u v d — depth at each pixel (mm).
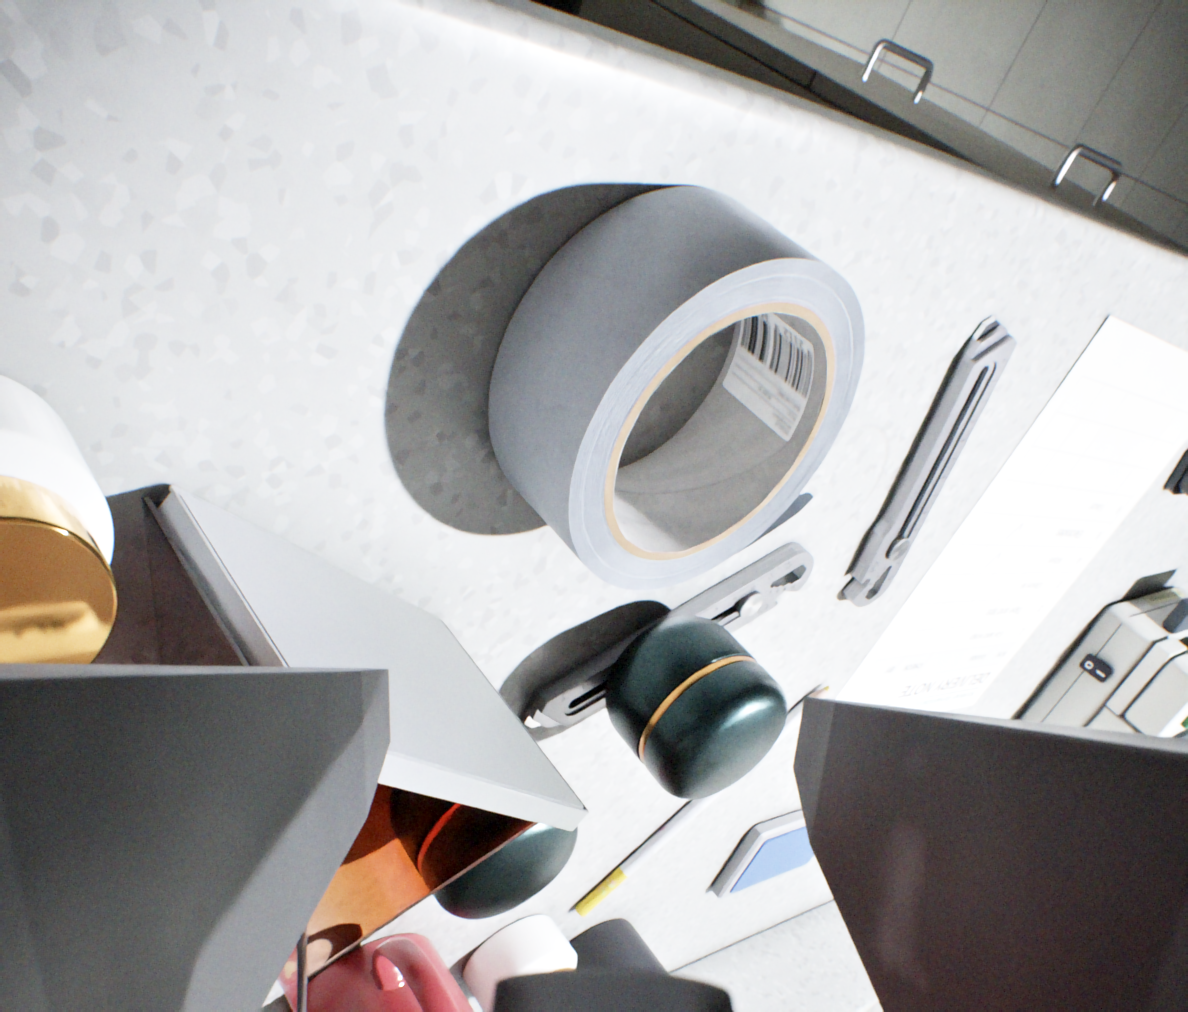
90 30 186
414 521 322
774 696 407
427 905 508
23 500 197
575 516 293
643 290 265
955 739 89
